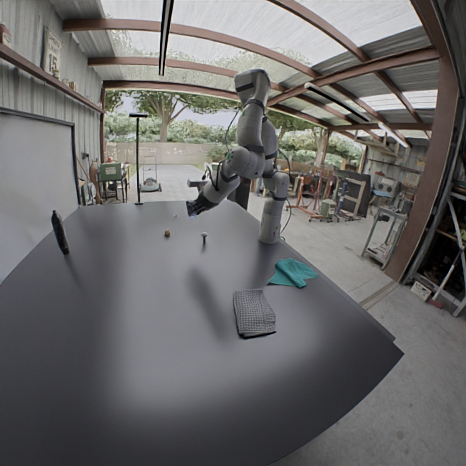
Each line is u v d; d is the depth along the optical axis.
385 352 0.345
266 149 0.632
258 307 0.463
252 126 0.431
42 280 0.416
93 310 0.385
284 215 4.072
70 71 1.610
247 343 0.384
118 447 0.147
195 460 0.158
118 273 0.538
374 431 0.568
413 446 0.419
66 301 0.381
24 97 0.923
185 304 0.473
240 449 0.182
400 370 0.901
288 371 0.322
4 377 0.150
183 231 0.886
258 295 0.508
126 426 0.182
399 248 1.964
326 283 0.618
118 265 0.575
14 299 0.312
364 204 4.522
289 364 0.338
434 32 0.673
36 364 0.207
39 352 0.231
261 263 0.704
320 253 2.582
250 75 0.440
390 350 0.347
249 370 0.322
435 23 0.588
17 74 0.718
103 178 2.936
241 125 0.437
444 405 0.553
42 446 0.100
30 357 0.212
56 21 0.887
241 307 0.452
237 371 0.318
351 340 0.392
